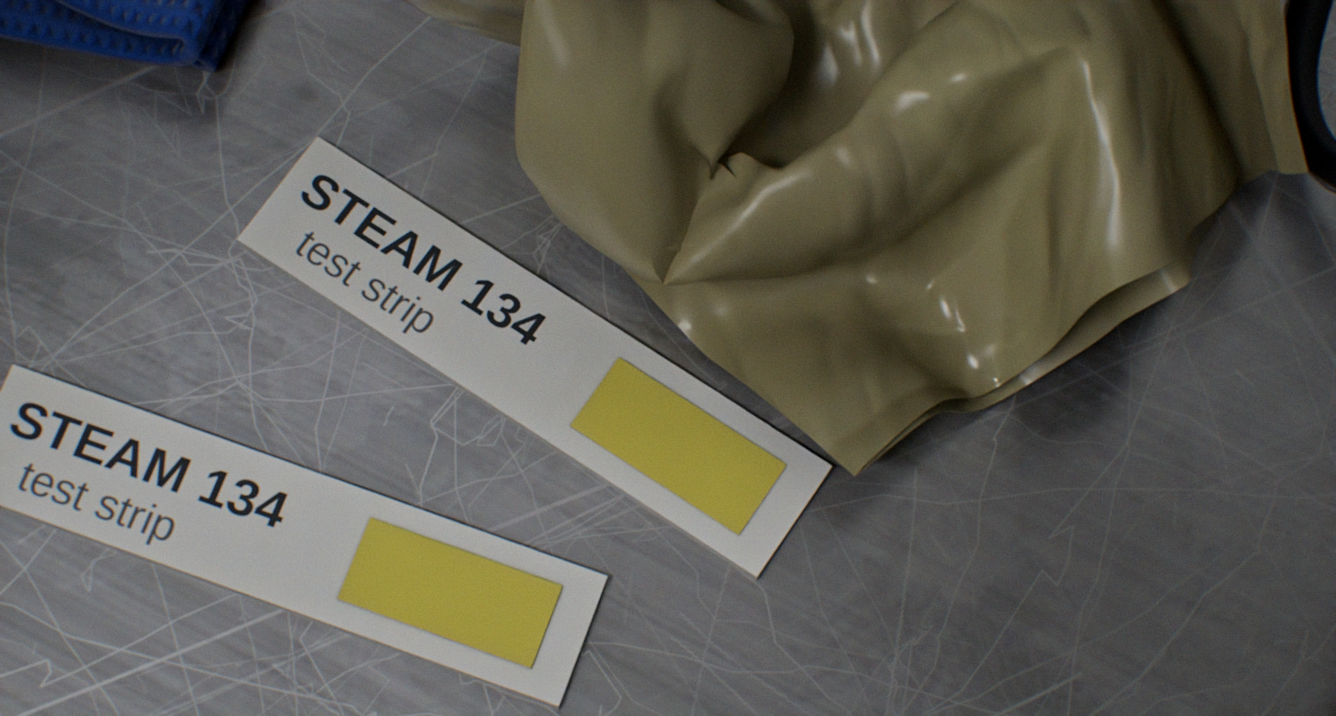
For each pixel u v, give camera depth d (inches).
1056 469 19.23
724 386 19.32
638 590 18.84
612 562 18.89
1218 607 18.97
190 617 18.65
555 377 19.19
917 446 19.24
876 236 18.53
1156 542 19.10
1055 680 18.76
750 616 18.81
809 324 19.23
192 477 18.85
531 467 19.08
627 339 19.30
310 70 19.94
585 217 18.31
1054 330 18.73
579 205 18.25
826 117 19.22
